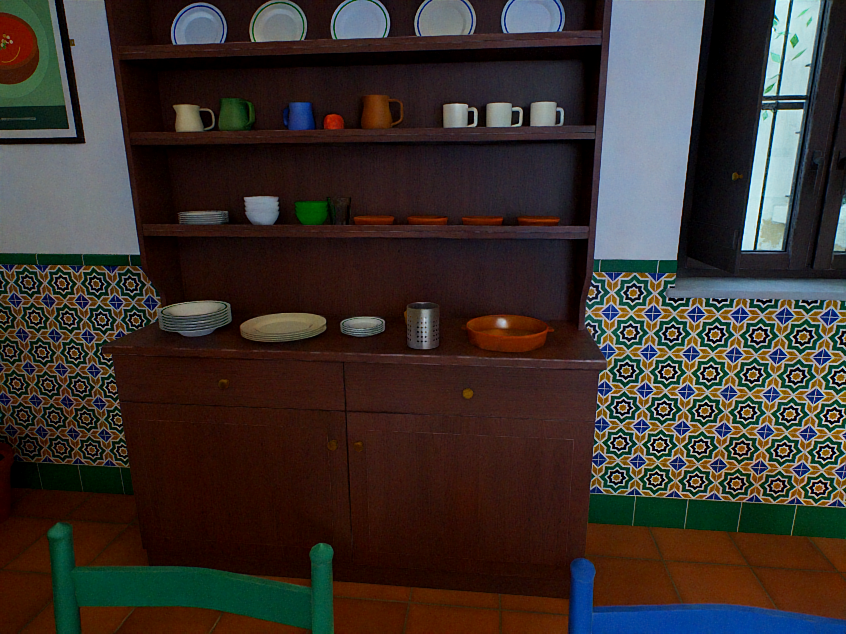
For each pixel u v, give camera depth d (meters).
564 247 1.945
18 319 2.293
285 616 0.713
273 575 1.949
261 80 1.915
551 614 1.776
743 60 1.680
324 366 1.699
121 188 2.108
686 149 1.851
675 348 2.016
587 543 2.113
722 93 1.818
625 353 2.042
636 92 1.823
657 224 1.922
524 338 1.635
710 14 1.909
